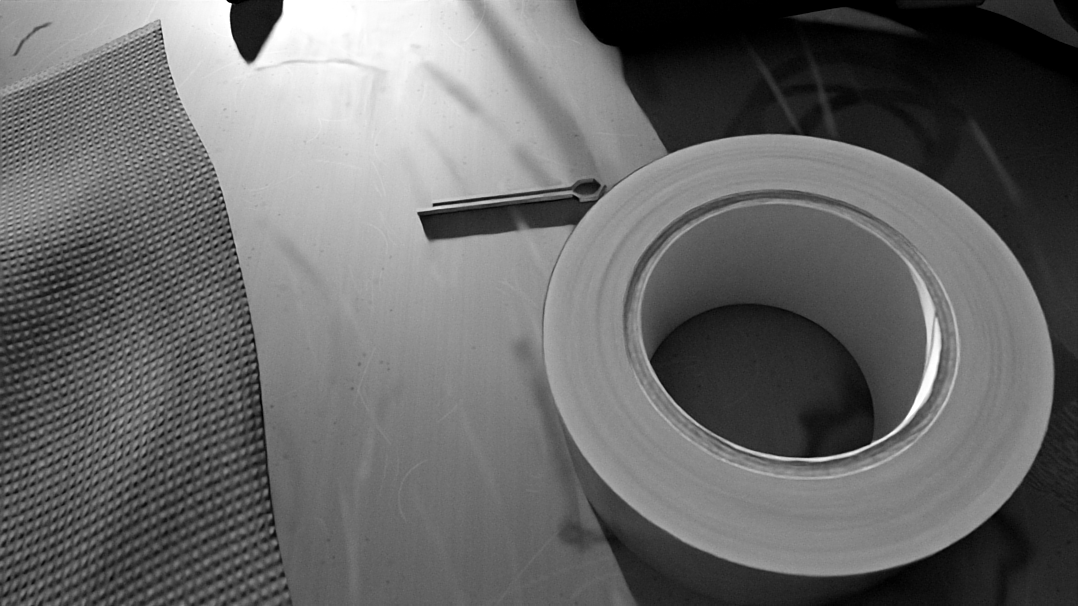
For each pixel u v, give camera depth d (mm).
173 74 225
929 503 99
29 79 232
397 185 190
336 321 170
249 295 177
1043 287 153
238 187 196
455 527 143
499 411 154
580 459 114
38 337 174
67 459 159
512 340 162
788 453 142
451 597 136
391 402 158
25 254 184
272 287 178
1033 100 179
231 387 163
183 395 162
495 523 142
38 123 220
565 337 119
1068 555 127
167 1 245
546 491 144
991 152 172
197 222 190
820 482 102
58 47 240
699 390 151
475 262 174
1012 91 181
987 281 115
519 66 207
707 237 133
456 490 146
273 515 148
